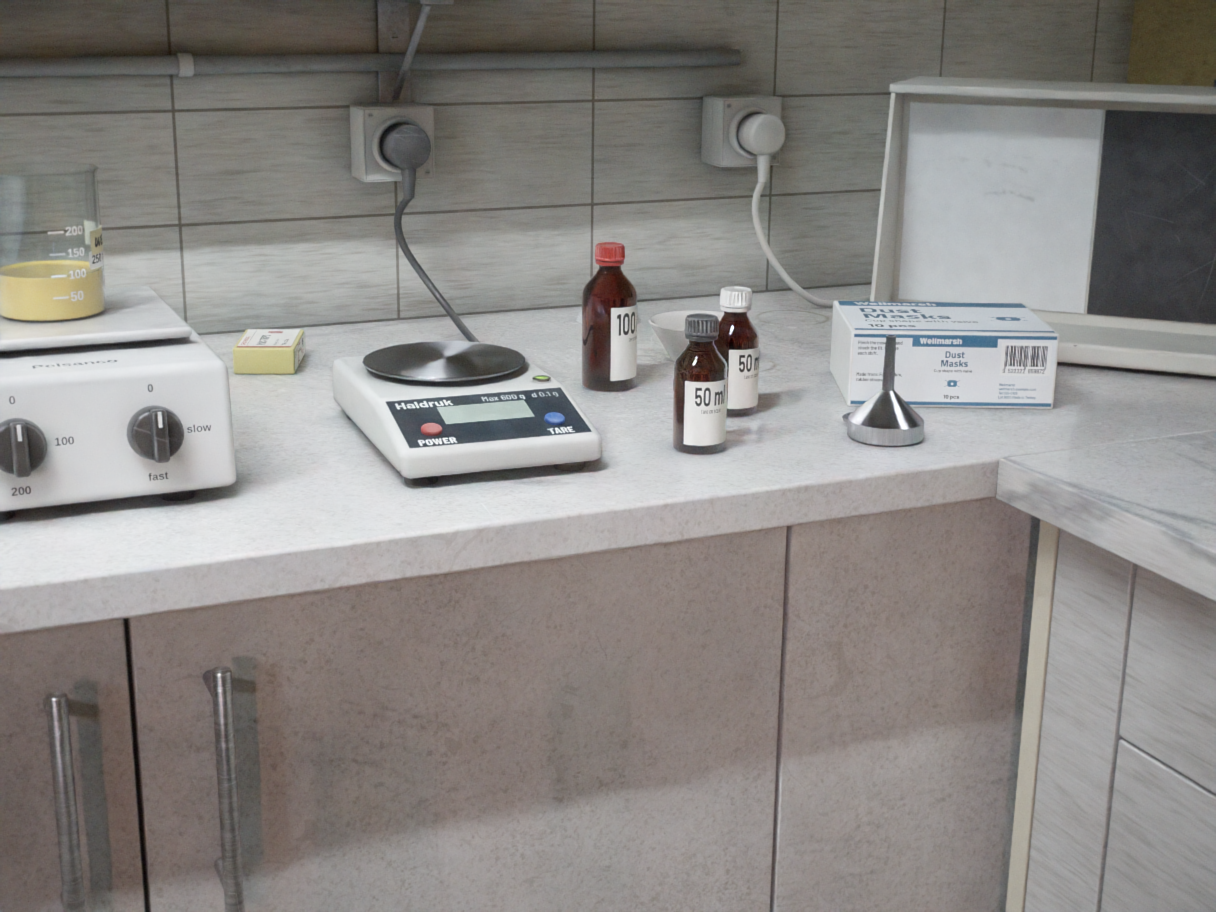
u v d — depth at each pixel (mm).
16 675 984
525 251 1649
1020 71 1829
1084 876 1213
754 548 1172
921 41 1769
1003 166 1509
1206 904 1100
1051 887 1250
